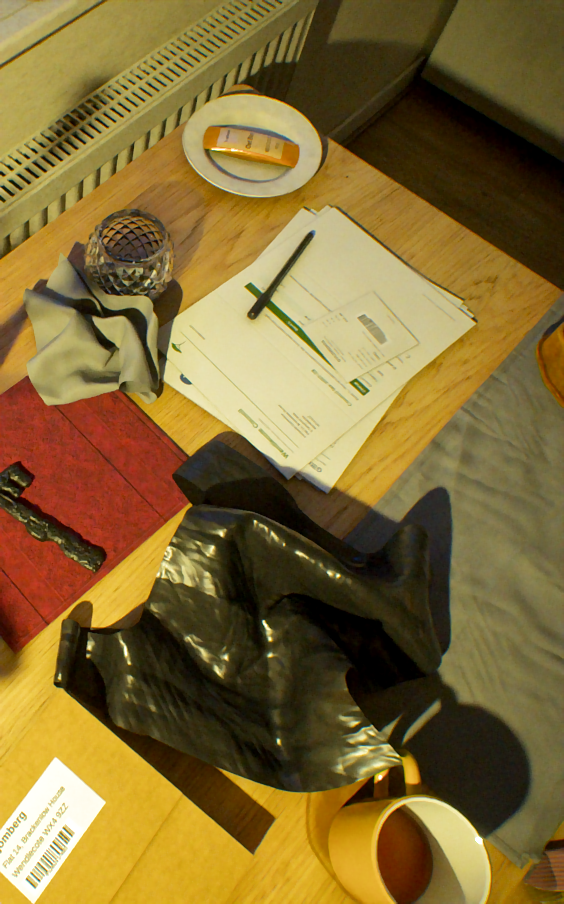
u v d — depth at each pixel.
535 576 0.673
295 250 0.817
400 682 0.628
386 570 0.621
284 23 1.070
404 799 0.505
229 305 0.790
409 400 0.752
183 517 0.637
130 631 0.603
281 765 0.592
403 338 0.775
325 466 0.712
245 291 0.798
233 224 0.847
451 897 0.512
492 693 0.628
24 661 0.632
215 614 0.613
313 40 1.421
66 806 0.547
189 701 0.590
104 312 0.783
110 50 0.977
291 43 1.142
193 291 0.805
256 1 1.045
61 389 0.732
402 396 0.753
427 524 0.692
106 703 0.596
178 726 0.581
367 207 0.863
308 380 0.752
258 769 0.584
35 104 0.938
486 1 1.764
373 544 0.683
